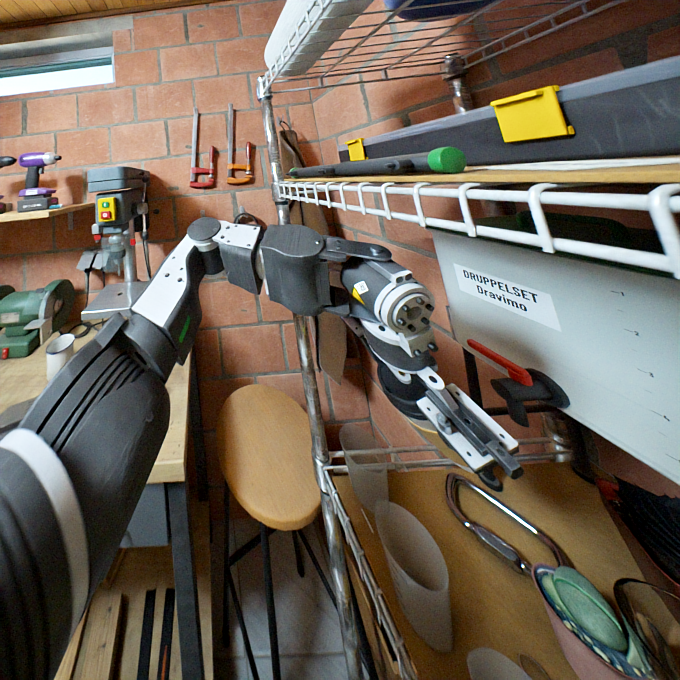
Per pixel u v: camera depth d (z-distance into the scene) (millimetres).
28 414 153
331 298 251
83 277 952
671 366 175
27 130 1054
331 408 850
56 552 104
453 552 261
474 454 181
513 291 262
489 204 402
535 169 112
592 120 136
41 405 155
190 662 395
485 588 237
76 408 155
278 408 652
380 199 682
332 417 846
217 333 902
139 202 813
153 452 148
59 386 163
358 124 740
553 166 110
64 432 145
